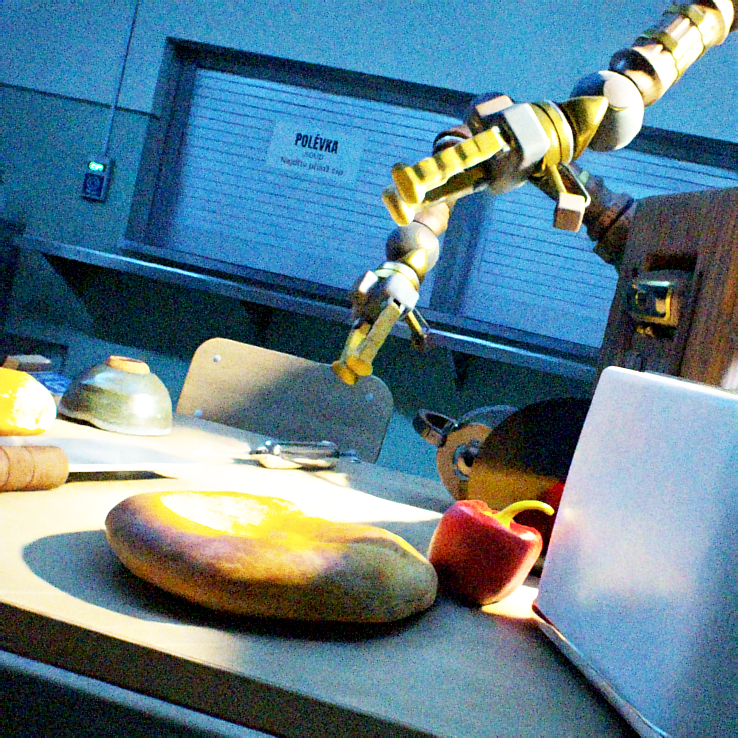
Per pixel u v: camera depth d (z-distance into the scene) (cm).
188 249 465.6
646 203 147.5
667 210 140.8
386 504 111.1
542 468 93.1
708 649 53.7
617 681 60.3
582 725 58.8
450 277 427.2
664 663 55.7
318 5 435.6
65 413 116.6
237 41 442.7
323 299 435.9
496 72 420.9
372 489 118.1
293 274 455.9
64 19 458.6
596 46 413.0
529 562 79.5
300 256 455.2
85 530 74.7
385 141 447.9
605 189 160.3
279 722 54.4
